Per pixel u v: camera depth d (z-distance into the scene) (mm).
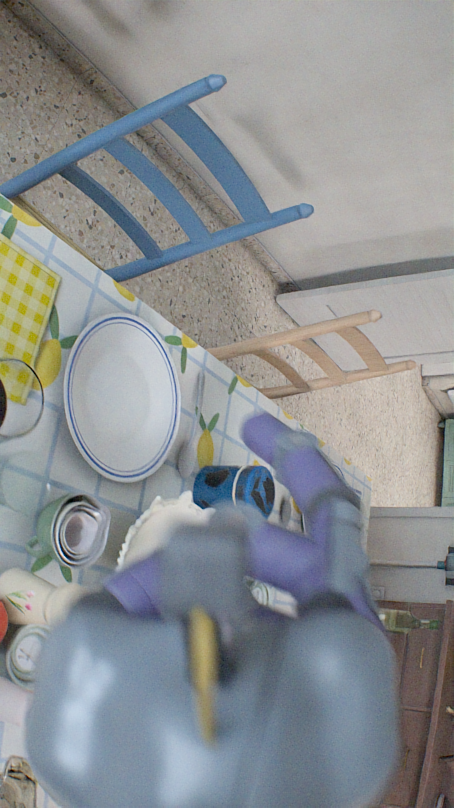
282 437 259
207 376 1110
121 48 1752
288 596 1327
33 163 1696
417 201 2287
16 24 1610
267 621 160
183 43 1712
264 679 136
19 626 697
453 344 3163
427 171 2107
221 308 2571
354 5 1474
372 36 1573
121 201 2049
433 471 5747
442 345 3197
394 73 1696
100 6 1582
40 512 730
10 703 594
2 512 699
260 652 144
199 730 122
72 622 152
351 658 145
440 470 6035
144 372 946
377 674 147
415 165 2091
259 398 1270
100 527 763
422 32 1514
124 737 128
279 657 144
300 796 120
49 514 701
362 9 1482
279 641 150
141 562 184
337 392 3634
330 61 1702
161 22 1634
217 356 1601
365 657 147
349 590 175
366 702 141
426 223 2408
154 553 188
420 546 3023
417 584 2947
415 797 2095
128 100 1987
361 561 188
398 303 2849
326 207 2437
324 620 155
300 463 242
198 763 117
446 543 2951
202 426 1085
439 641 2363
